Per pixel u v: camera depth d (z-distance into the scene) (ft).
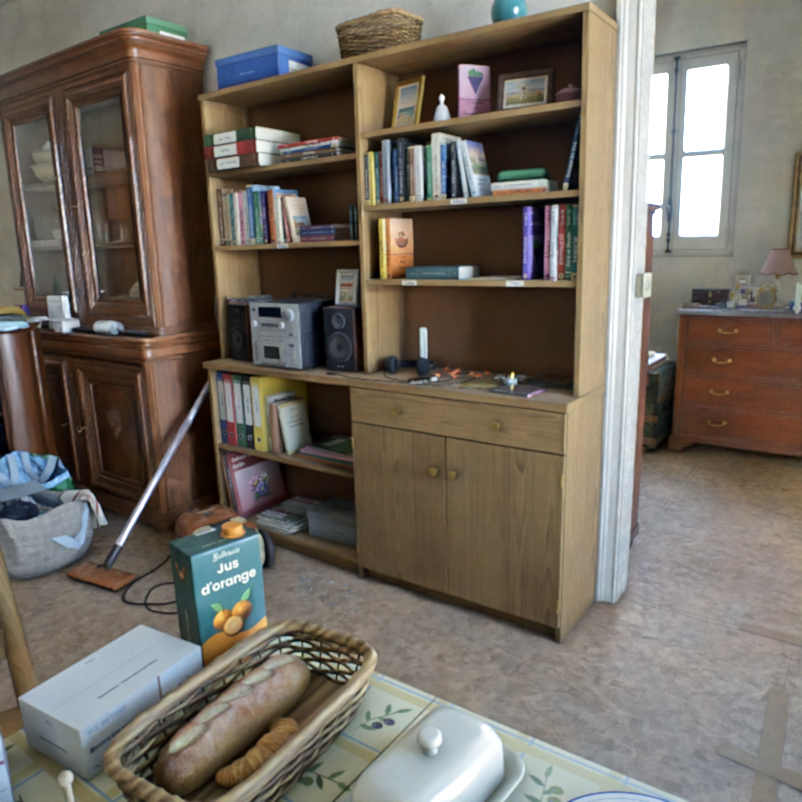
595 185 6.391
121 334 10.084
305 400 9.851
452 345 8.318
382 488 7.953
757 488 11.158
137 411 10.000
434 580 7.770
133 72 9.074
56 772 2.207
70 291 11.148
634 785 2.084
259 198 8.735
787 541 9.171
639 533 9.596
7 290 15.029
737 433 12.560
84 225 10.478
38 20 12.261
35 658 6.994
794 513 10.092
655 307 14.523
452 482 7.337
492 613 7.576
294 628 2.691
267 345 8.822
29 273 11.828
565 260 6.505
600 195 6.531
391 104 7.946
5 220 14.455
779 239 12.879
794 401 11.883
